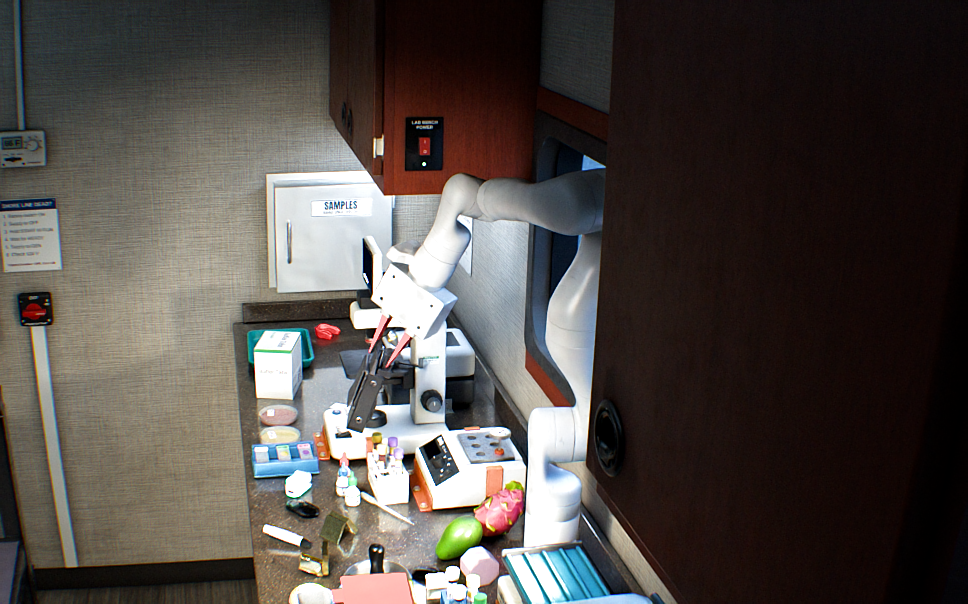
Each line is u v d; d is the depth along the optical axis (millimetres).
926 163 452
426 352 2258
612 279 852
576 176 1510
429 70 2063
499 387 2509
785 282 585
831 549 544
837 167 526
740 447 646
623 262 826
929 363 458
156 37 2741
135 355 3004
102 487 3103
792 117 566
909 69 459
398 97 2065
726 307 658
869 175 498
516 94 2123
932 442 467
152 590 3217
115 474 3101
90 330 2945
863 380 512
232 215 2951
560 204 1503
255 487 2107
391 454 2107
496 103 2119
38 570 3131
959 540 468
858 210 509
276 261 2912
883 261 491
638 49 771
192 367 3060
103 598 3148
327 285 2971
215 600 3194
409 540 1941
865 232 504
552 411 1724
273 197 2961
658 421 772
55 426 2977
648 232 775
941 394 459
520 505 1945
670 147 728
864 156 501
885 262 489
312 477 2162
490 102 2115
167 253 2936
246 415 2437
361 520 2004
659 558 778
